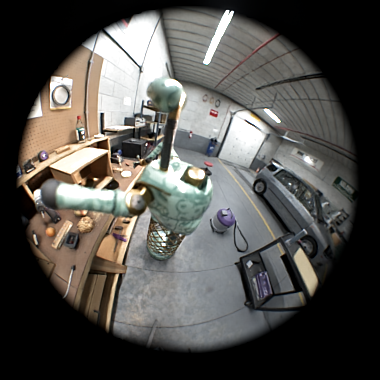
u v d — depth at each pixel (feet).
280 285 1.836
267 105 8.243
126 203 0.703
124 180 2.221
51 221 0.561
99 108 1.969
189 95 11.818
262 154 18.553
